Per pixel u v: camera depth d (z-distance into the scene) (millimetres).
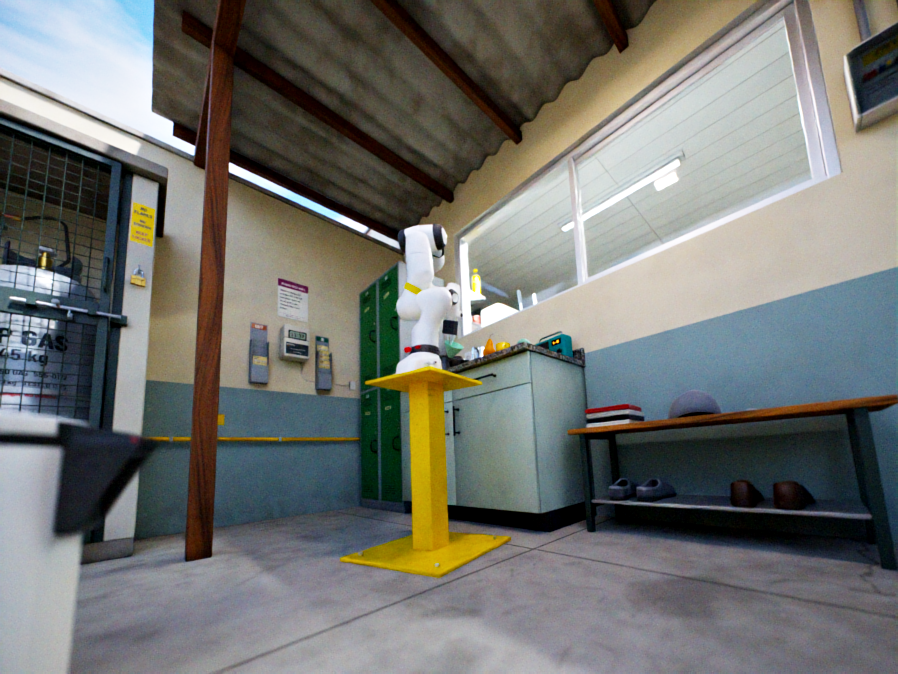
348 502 2727
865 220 1182
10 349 1381
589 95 1984
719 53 1590
